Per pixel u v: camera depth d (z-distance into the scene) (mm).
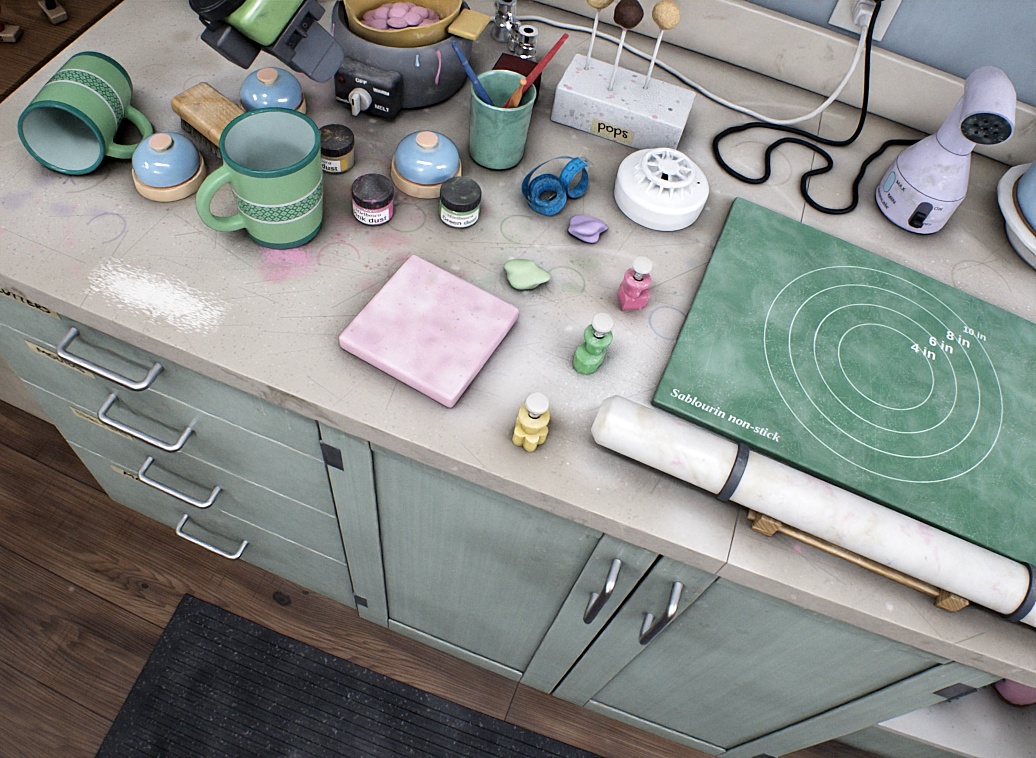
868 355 765
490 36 1005
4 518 1444
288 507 1015
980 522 672
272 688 1337
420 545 944
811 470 687
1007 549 659
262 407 793
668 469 638
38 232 749
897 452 704
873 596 633
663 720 1199
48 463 1519
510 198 842
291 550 1174
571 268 797
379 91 844
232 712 1305
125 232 760
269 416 804
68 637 1339
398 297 730
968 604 637
